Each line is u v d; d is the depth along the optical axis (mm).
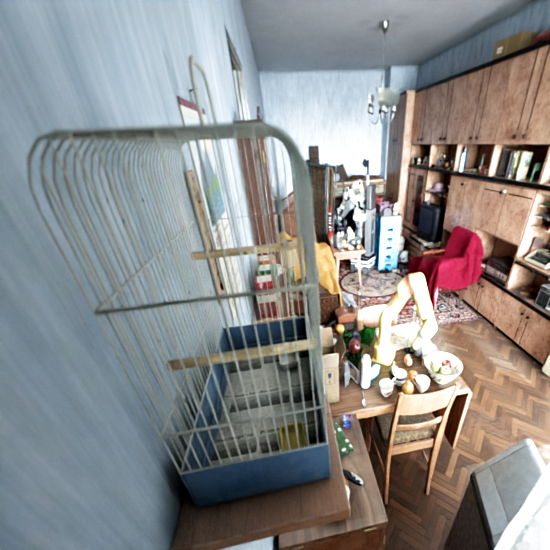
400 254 5733
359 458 1211
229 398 478
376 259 5441
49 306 194
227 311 707
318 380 351
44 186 170
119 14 337
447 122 4104
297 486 360
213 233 641
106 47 301
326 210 5487
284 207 4296
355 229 5878
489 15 3283
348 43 3978
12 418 161
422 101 4714
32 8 209
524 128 2856
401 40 3971
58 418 191
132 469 263
